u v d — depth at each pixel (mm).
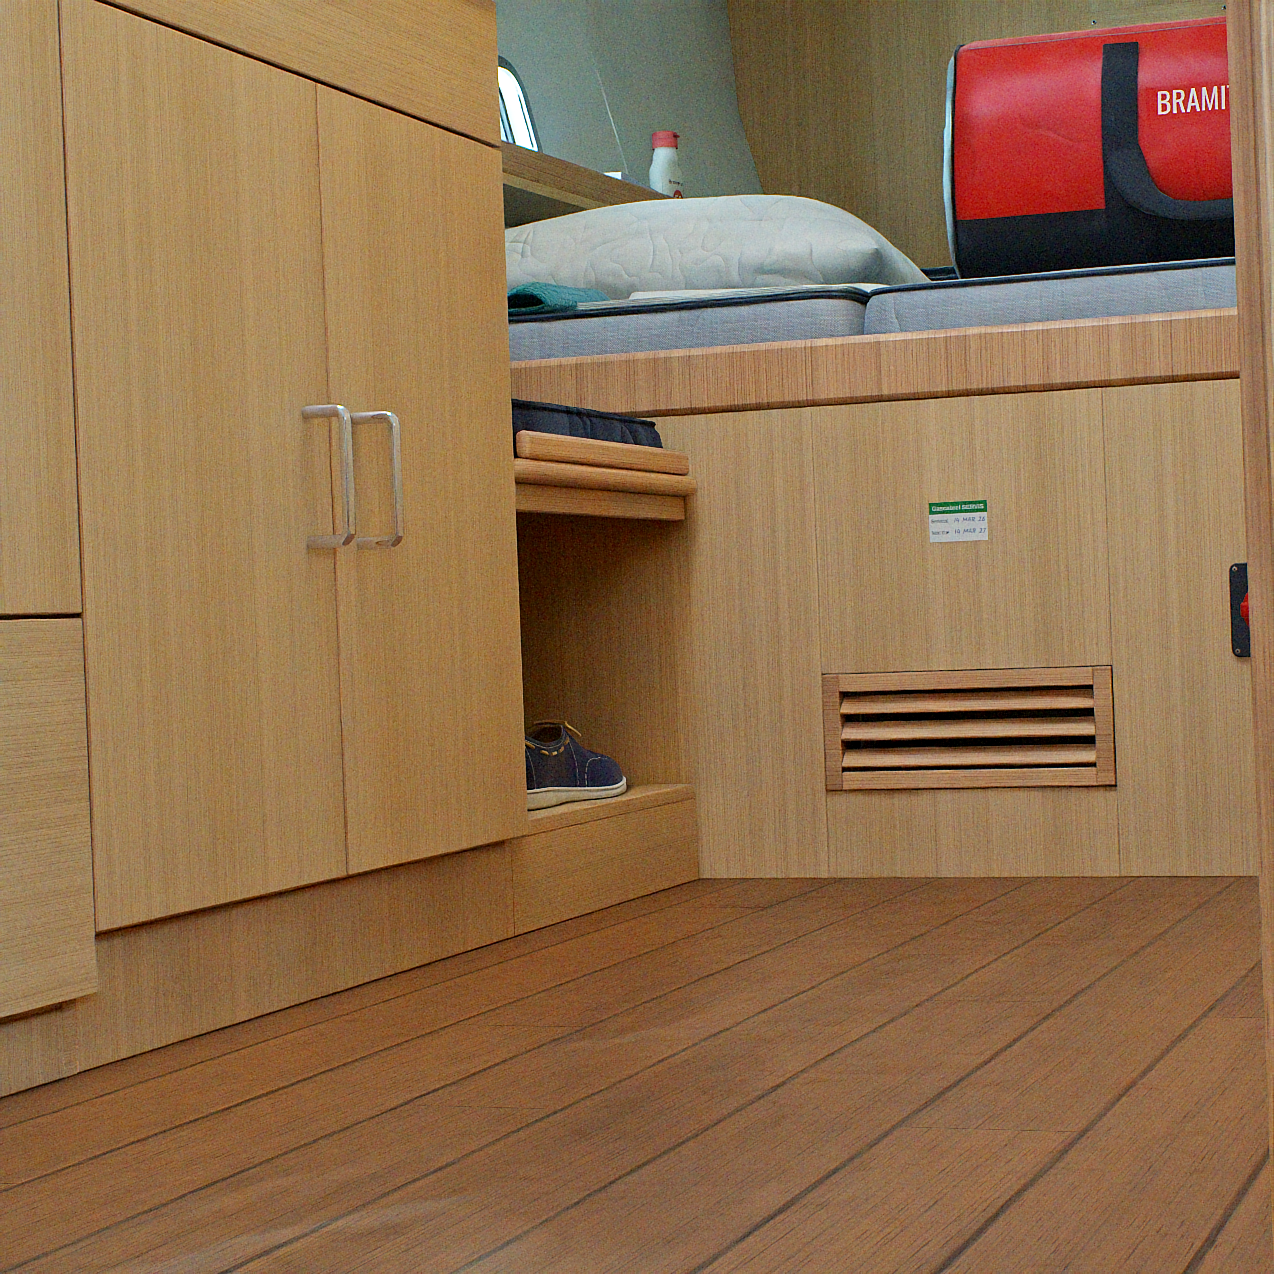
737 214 3186
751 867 2854
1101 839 2727
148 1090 1666
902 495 2791
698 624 2870
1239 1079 1557
